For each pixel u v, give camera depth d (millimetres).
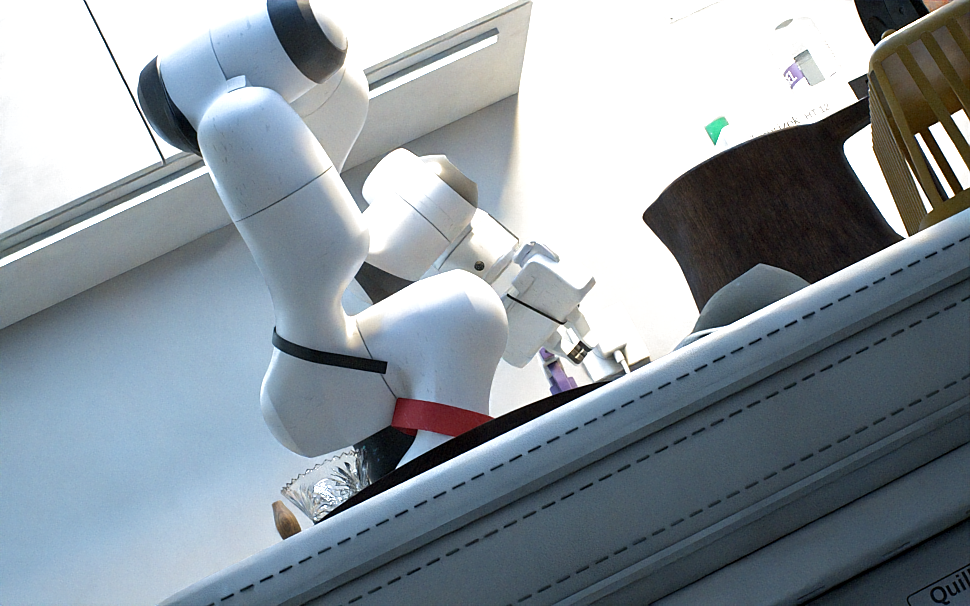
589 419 709
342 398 2212
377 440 2681
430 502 698
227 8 2843
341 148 2443
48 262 2903
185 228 3032
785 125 2795
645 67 3196
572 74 3188
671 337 3084
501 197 3130
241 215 2194
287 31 2215
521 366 2754
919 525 710
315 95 2378
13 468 2991
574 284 2604
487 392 2233
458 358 2203
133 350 3045
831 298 725
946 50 926
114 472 2996
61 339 3044
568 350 2707
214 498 2992
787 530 706
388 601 683
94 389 3027
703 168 1281
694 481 698
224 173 2184
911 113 987
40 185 2766
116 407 3021
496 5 2861
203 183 2914
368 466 2698
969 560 751
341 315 2238
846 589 747
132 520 2979
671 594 702
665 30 3213
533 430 712
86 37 2824
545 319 2667
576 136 3161
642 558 691
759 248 1262
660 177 3149
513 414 1005
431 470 720
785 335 717
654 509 695
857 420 706
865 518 710
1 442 3000
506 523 692
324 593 683
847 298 723
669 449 701
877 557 723
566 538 691
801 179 1271
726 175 1275
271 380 2237
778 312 726
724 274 1274
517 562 689
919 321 716
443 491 699
